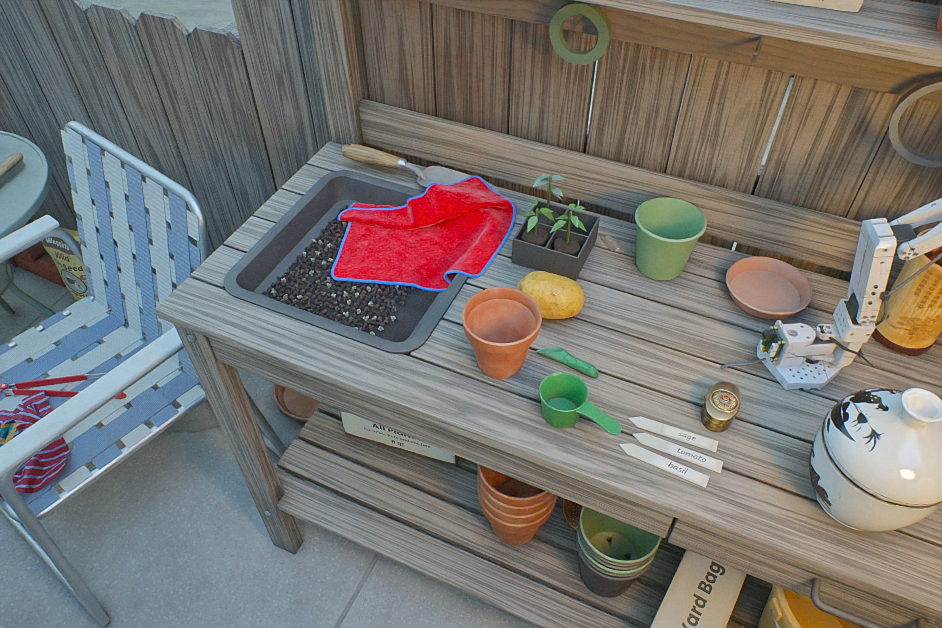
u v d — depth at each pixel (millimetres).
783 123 1128
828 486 835
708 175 1247
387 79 1403
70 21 1679
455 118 1394
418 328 1169
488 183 1349
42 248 2416
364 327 1170
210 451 1966
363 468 1652
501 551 1513
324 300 1213
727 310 1131
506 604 1438
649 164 1282
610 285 1171
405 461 1663
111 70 1734
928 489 762
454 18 1249
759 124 1147
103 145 1480
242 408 1344
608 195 1285
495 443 977
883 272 883
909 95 931
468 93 1342
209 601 1687
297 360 1069
